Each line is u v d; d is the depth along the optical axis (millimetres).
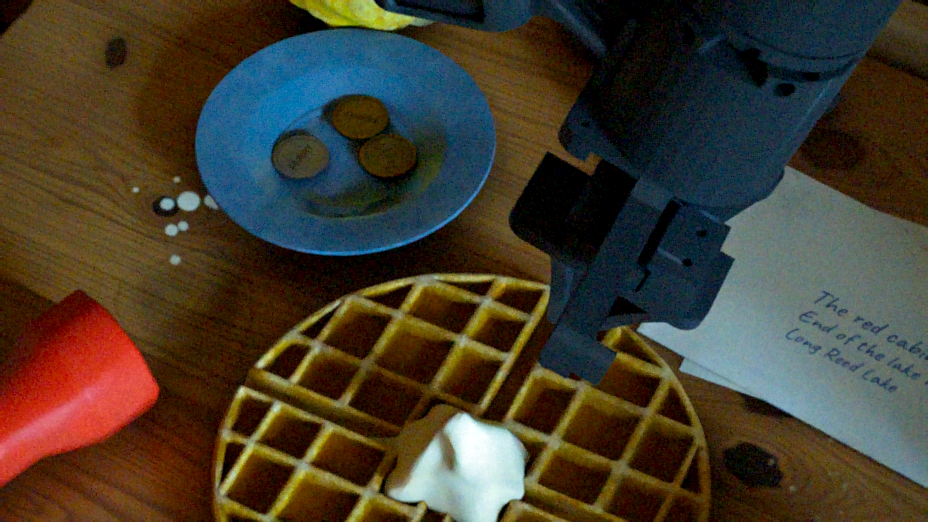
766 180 578
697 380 799
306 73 875
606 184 583
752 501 767
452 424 734
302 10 916
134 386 756
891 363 802
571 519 749
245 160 846
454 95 865
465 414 736
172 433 783
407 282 805
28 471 772
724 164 563
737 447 781
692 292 574
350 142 864
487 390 775
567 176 599
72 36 906
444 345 791
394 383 778
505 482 741
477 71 894
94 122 876
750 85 537
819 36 520
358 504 744
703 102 546
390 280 827
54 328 753
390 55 879
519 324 796
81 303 760
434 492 742
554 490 755
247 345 808
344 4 872
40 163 863
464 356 789
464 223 844
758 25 521
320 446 761
